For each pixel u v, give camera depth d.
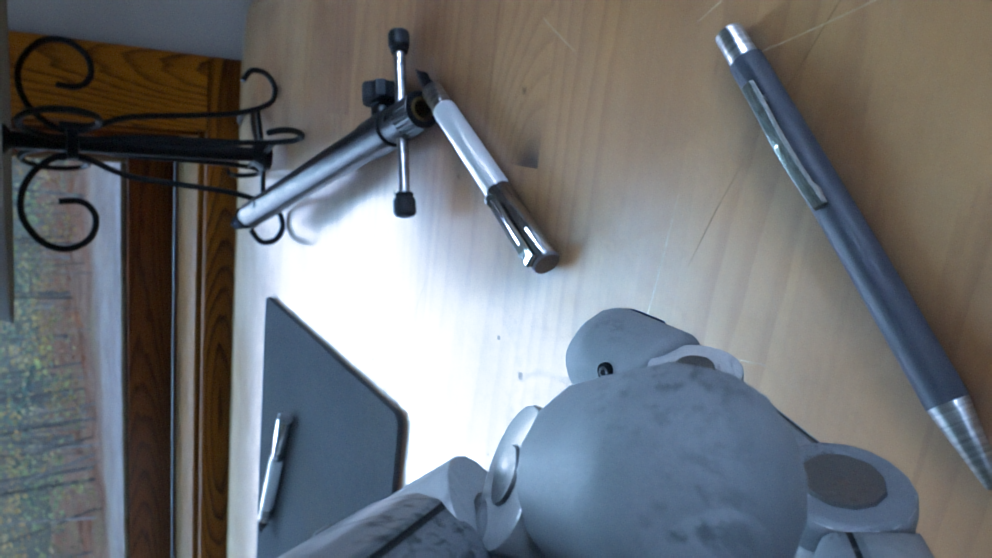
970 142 0.158
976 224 0.157
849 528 0.082
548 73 0.285
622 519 0.050
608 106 0.256
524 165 0.301
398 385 0.409
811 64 0.190
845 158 0.183
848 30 0.181
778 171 0.199
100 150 0.503
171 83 0.684
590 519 0.052
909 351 0.161
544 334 0.292
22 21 0.620
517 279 0.307
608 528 0.051
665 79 0.233
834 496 0.086
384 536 0.062
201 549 0.821
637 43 0.243
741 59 0.197
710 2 0.217
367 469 0.441
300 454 0.551
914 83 0.167
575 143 0.272
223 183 0.734
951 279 0.162
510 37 0.306
